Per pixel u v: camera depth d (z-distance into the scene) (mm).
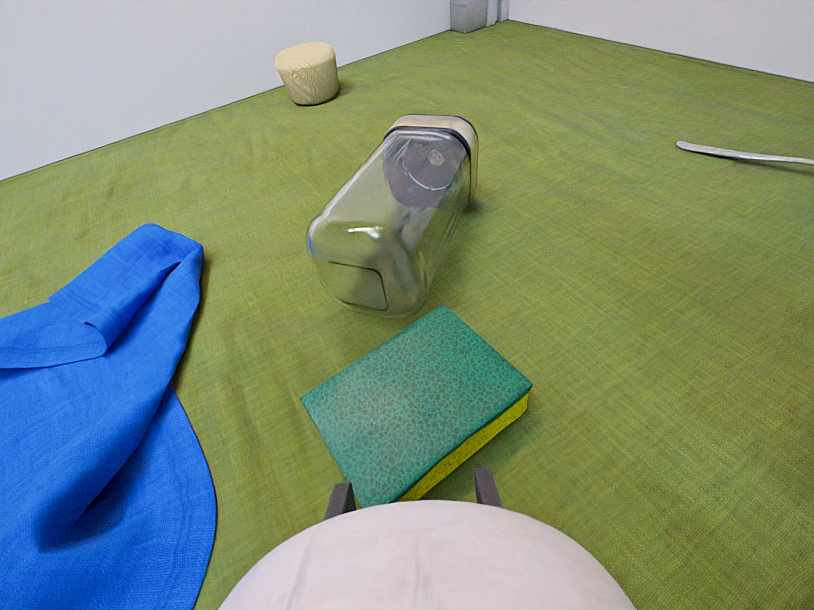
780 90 318
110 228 302
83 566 123
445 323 171
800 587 117
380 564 51
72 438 172
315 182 311
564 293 204
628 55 406
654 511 134
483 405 143
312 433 169
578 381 170
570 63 411
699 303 189
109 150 405
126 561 130
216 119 427
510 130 329
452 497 145
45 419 183
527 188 270
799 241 208
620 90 354
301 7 434
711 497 135
